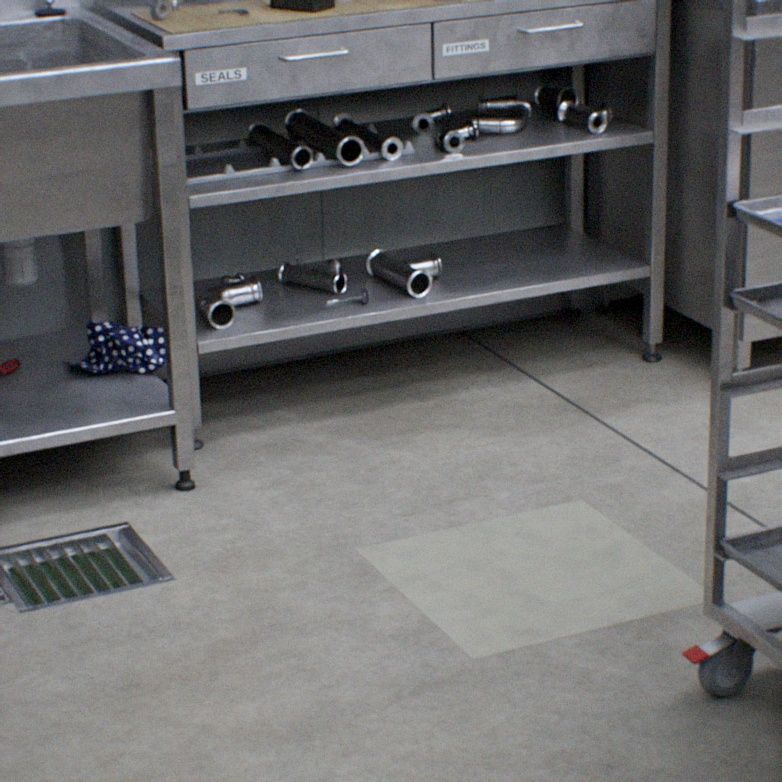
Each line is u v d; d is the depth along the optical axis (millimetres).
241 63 4206
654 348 4899
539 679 3463
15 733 3335
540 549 3938
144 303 4688
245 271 4898
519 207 5164
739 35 3027
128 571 3938
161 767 3227
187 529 4063
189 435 4201
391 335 5066
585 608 3703
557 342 5042
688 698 3391
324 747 3272
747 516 4058
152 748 3281
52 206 3949
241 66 4208
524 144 4612
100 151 3951
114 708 3404
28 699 3439
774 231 3032
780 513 4069
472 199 5099
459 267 4832
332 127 4805
